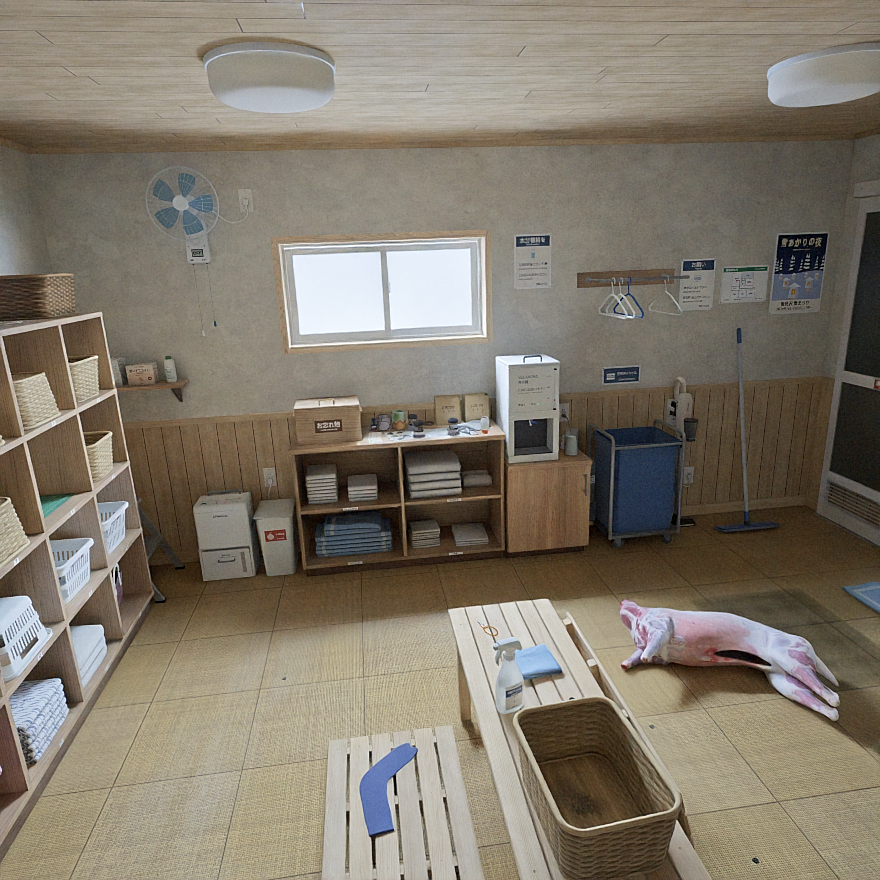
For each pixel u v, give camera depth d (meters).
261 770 2.260
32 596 2.346
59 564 2.687
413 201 3.513
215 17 1.641
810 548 3.764
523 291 3.734
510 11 1.676
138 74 2.085
